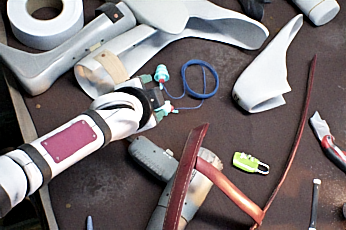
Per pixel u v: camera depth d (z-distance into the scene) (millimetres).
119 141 1145
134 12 1208
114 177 1108
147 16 1184
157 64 1239
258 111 1196
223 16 1201
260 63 1167
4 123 1959
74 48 1172
